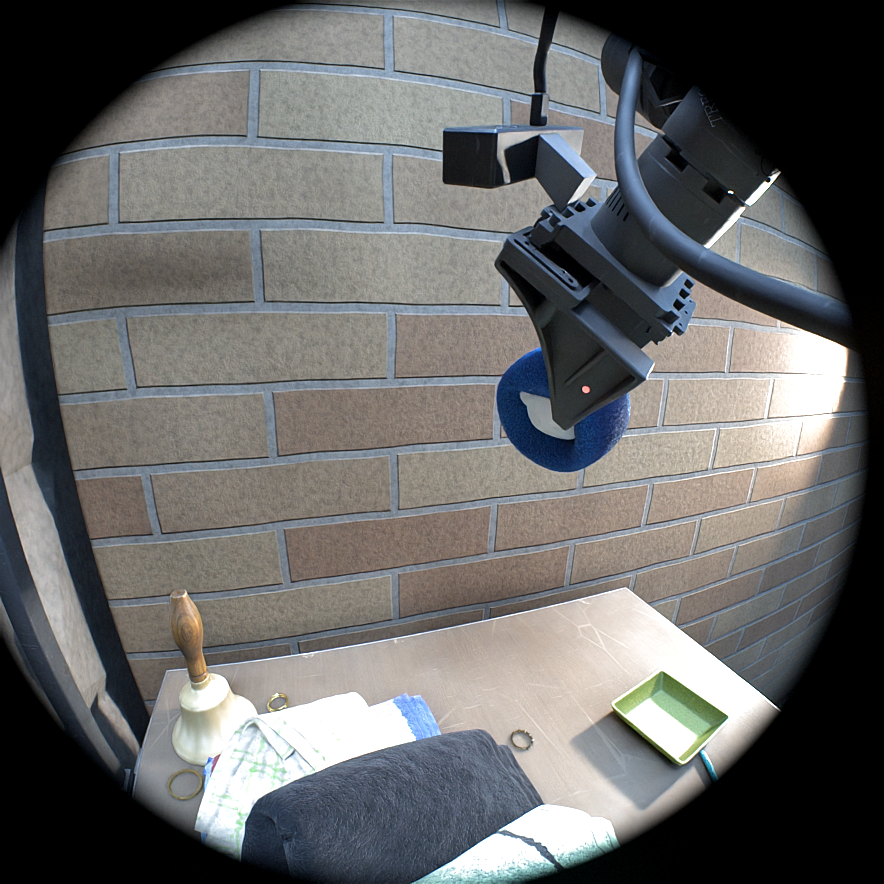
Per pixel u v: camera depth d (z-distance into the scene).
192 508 0.404
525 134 0.180
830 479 0.731
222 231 0.349
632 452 0.541
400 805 0.219
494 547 0.518
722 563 0.670
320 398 0.412
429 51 0.350
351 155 0.361
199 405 0.382
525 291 0.211
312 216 0.366
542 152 0.195
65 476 0.414
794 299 0.064
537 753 0.324
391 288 0.403
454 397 0.451
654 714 0.345
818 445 0.681
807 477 0.694
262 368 0.390
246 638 0.457
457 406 0.454
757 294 0.071
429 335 0.425
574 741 0.332
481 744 0.290
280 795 0.200
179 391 0.374
